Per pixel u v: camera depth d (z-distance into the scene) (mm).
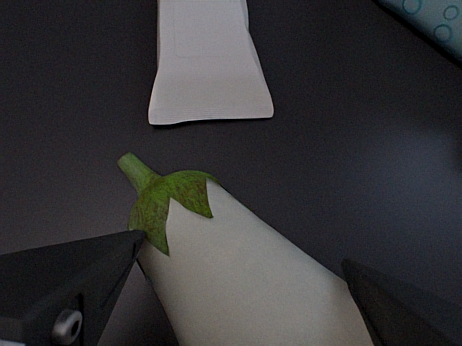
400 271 150
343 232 158
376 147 183
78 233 150
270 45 218
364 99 199
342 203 165
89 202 158
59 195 159
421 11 213
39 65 198
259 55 213
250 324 82
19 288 50
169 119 177
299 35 224
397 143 185
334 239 156
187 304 94
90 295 64
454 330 56
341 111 194
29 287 51
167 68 186
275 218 159
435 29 212
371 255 153
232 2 217
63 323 51
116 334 131
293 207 163
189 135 180
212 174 169
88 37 212
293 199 165
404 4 220
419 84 208
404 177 175
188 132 181
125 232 98
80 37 211
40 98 186
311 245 154
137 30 217
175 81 183
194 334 90
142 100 189
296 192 167
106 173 166
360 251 154
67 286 54
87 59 202
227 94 184
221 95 184
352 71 210
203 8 211
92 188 161
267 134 183
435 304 69
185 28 201
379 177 174
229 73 188
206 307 89
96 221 153
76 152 171
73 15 221
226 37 200
